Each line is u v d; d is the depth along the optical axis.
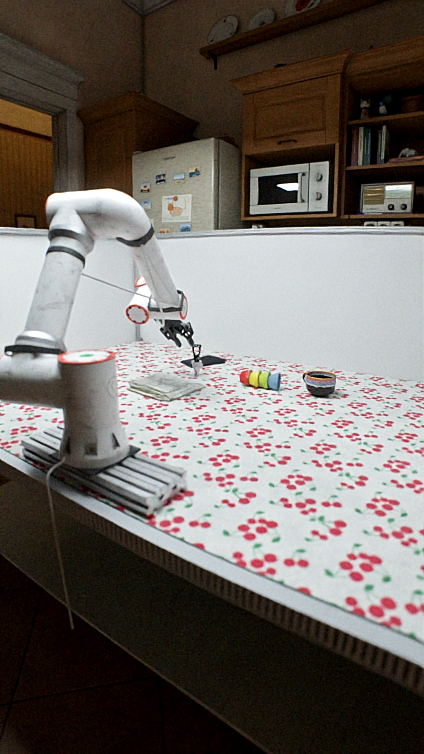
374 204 1.911
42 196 4.540
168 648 0.918
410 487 0.762
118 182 2.370
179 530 0.641
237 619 1.009
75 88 2.326
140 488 0.704
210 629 0.976
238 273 1.840
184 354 1.926
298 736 0.727
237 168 2.120
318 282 1.642
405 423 1.089
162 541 0.616
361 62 1.682
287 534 0.631
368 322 1.563
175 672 0.856
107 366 0.741
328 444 0.964
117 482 0.711
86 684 1.026
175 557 0.597
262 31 2.148
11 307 1.580
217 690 0.816
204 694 0.807
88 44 2.357
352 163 1.873
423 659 0.409
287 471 0.836
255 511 0.696
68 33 2.229
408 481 0.785
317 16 1.996
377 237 1.472
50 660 1.090
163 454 0.909
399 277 1.460
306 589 0.513
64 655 1.108
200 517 0.677
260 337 1.848
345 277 1.575
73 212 0.866
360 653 0.445
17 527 1.358
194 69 2.555
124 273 2.114
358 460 0.880
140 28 2.690
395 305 1.491
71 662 1.087
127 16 2.574
